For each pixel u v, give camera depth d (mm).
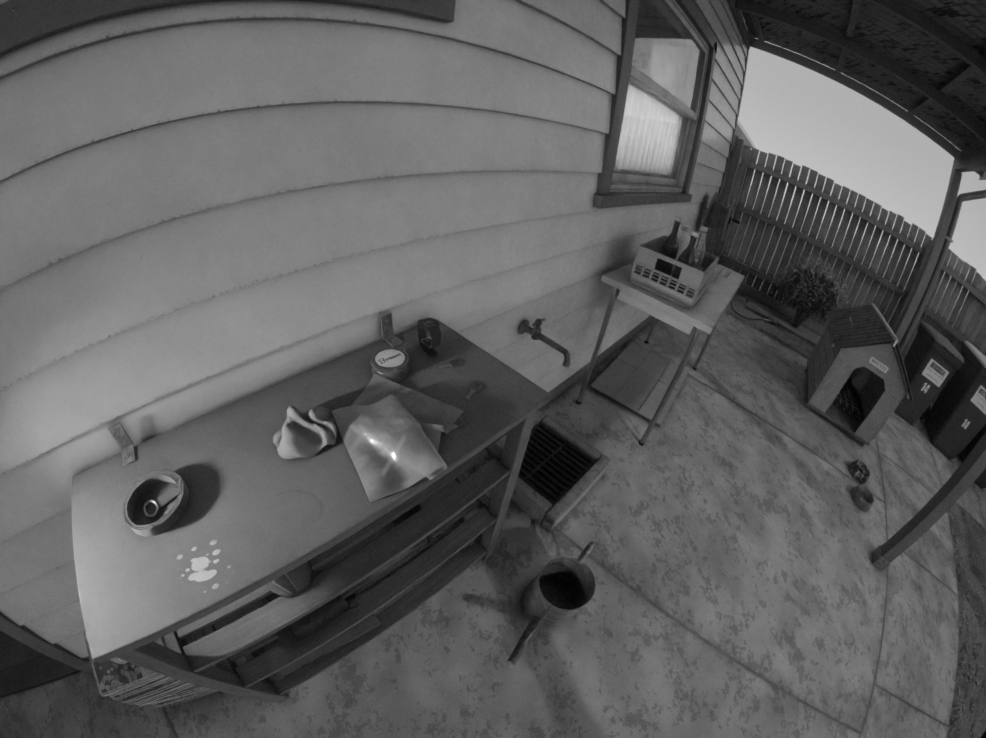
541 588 1092
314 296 686
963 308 1452
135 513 394
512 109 776
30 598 313
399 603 948
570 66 821
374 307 801
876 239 2228
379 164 635
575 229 1257
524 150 883
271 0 335
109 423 459
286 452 537
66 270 321
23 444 311
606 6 783
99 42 200
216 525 422
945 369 1410
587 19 760
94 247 347
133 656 256
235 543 408
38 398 330
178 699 532
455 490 791
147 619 275
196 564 365
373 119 583
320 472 534
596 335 1919
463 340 875
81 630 440
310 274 661
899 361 1334
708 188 2474
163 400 535
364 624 822
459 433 634
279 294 631
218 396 620
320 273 676
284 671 671
